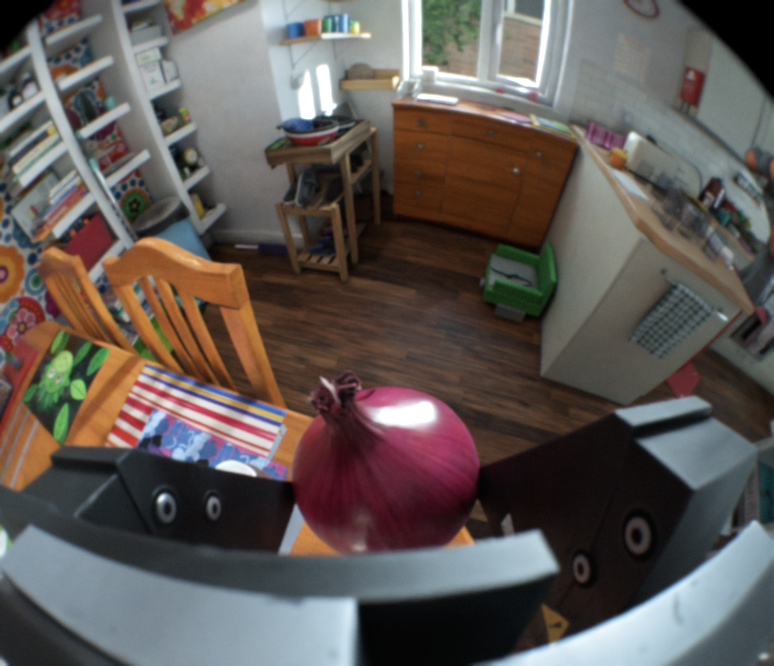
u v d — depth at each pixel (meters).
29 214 0.604
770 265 0.411
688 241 0.545
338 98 1.372
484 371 1.377
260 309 1.619
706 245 0.557
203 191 1.565
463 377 1.369
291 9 0.599
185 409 0.532
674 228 0.571
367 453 0.099
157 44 0.519
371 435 0.101
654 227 0.552
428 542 0.097
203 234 1.860
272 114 1.036
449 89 1.236
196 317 0.463
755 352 0.939
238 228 1.824
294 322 1.559
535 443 1.209
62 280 0.557
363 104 1.487
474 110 1.103
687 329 0.668
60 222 0.685
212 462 0.482
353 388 0.095
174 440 0.502
